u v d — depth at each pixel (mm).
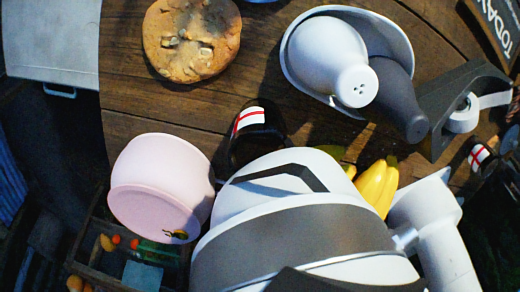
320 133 240
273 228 53
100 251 1587
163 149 213
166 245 1571
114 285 1082
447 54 174
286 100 215
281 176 90
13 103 1035
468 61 173
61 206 1937
